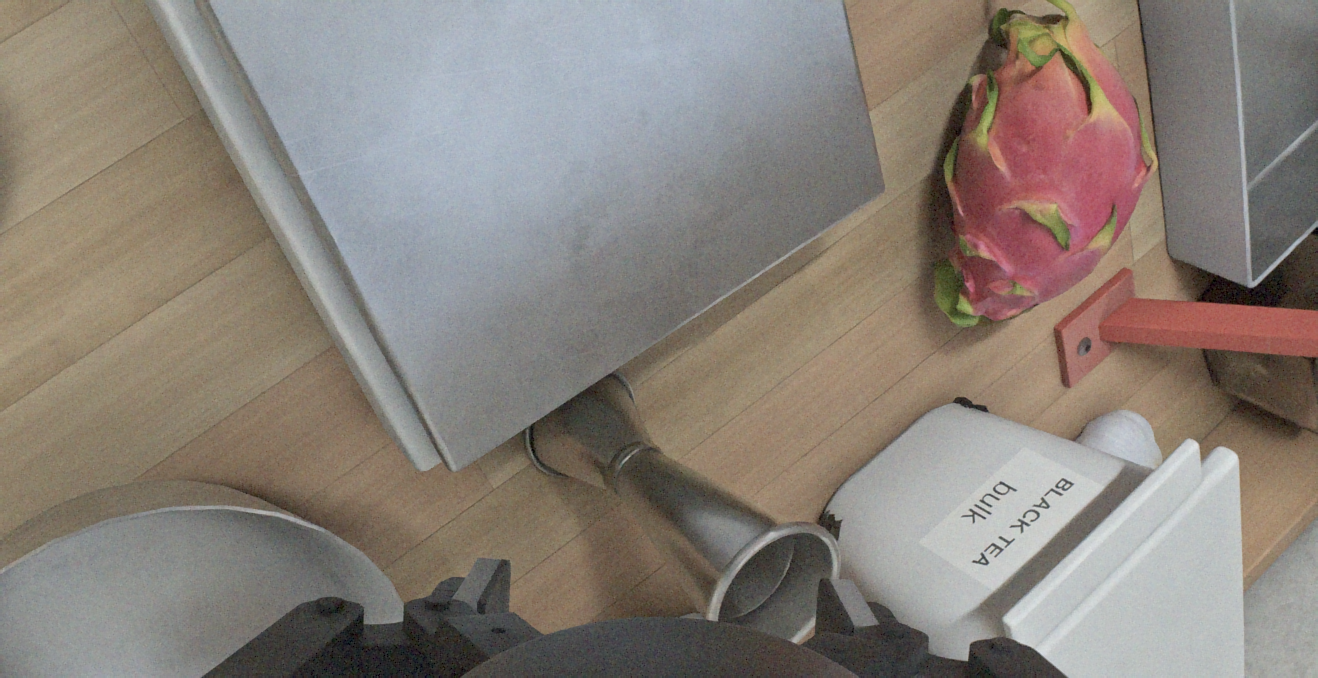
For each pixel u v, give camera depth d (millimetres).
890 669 181
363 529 387
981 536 441
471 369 330
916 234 473
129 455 335
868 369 489
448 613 202
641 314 354
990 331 523
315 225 292
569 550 439
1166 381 625
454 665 178
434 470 394
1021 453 466
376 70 283
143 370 328
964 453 483
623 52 317
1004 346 533
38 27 280
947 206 477
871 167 381
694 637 116
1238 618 467
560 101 313
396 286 308
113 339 320
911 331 494
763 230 367
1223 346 528
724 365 445
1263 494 627
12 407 312
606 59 315
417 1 282
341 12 273
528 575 433
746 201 359
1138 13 497
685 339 430
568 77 311
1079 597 388
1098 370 583
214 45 271
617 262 342
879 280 472
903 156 453
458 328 323
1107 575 393
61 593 336
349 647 193
